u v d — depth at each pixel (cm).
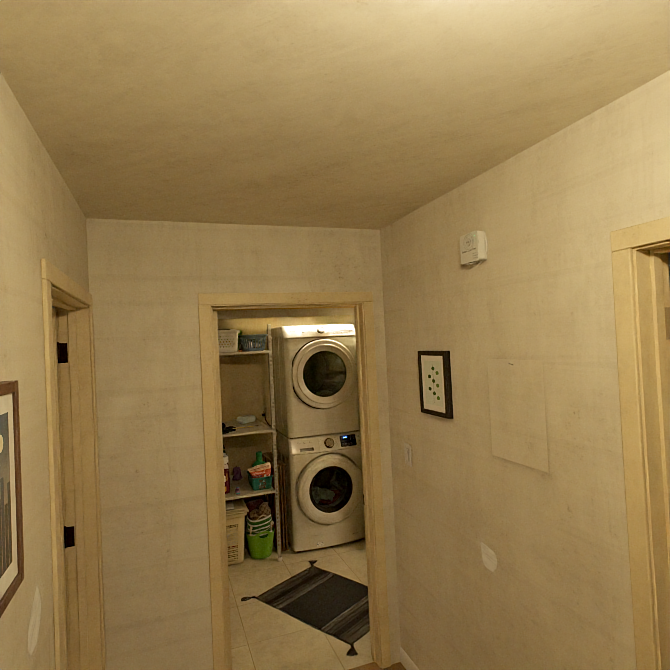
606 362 138.3
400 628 270.8
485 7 92.3
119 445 225.1
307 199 209.6
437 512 228.3
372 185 194.8
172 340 234.4
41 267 133.0
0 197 101.5
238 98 121.4
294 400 415.8
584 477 147.2
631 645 135.0
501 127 146.0
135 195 193.5
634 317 128.7
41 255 134.7
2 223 102.0
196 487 236.3
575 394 149.1
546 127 147.8
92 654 214.8
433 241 221.8
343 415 430.9
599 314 139.8
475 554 201.3
